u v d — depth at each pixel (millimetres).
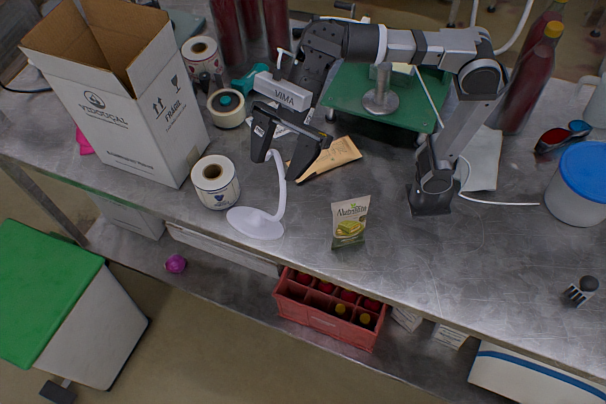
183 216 1127
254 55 1406
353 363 1780
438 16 2780
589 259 999
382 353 1595
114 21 996
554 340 917
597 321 930
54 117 1330
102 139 1111
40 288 1379
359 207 912
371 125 1233
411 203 1091
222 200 1093
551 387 1400
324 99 1190
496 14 2753
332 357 1797
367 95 1176
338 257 1042
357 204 908
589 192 946
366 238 1062
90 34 1052
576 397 1383
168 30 921
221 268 1803
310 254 1051
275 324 1674
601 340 911
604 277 976
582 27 2645
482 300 969
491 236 1043
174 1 1572
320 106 1280
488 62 709
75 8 1000
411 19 2783
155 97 960
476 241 1039
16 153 1269
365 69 1236
